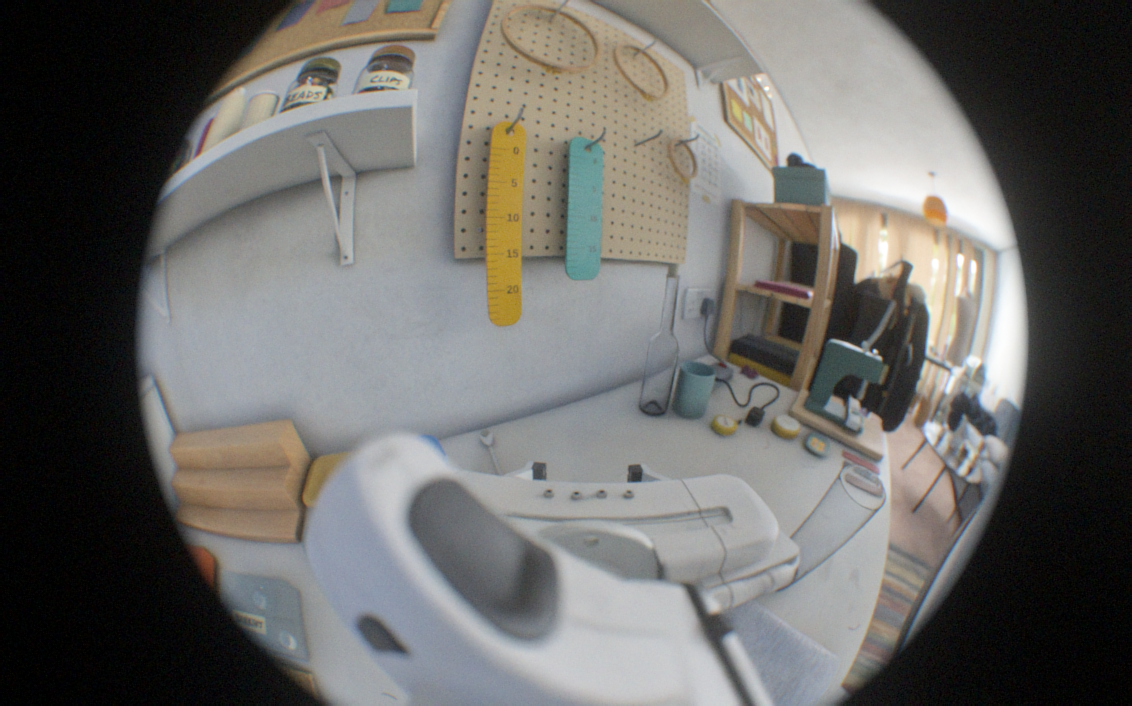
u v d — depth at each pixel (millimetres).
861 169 1063
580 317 491
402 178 249
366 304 276
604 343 546
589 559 76
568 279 450
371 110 99
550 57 254
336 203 205
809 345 530
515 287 347
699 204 595
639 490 128
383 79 102
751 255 869
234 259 108
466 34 179
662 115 413
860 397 329
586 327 507
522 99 272
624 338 576
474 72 214
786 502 247
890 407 627
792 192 522
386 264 278
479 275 362
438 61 188
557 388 512
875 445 263
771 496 265
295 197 158
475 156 277
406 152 200
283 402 210
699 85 457
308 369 236
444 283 336
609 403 524
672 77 386
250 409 161
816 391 423
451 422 403
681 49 362
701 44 317
